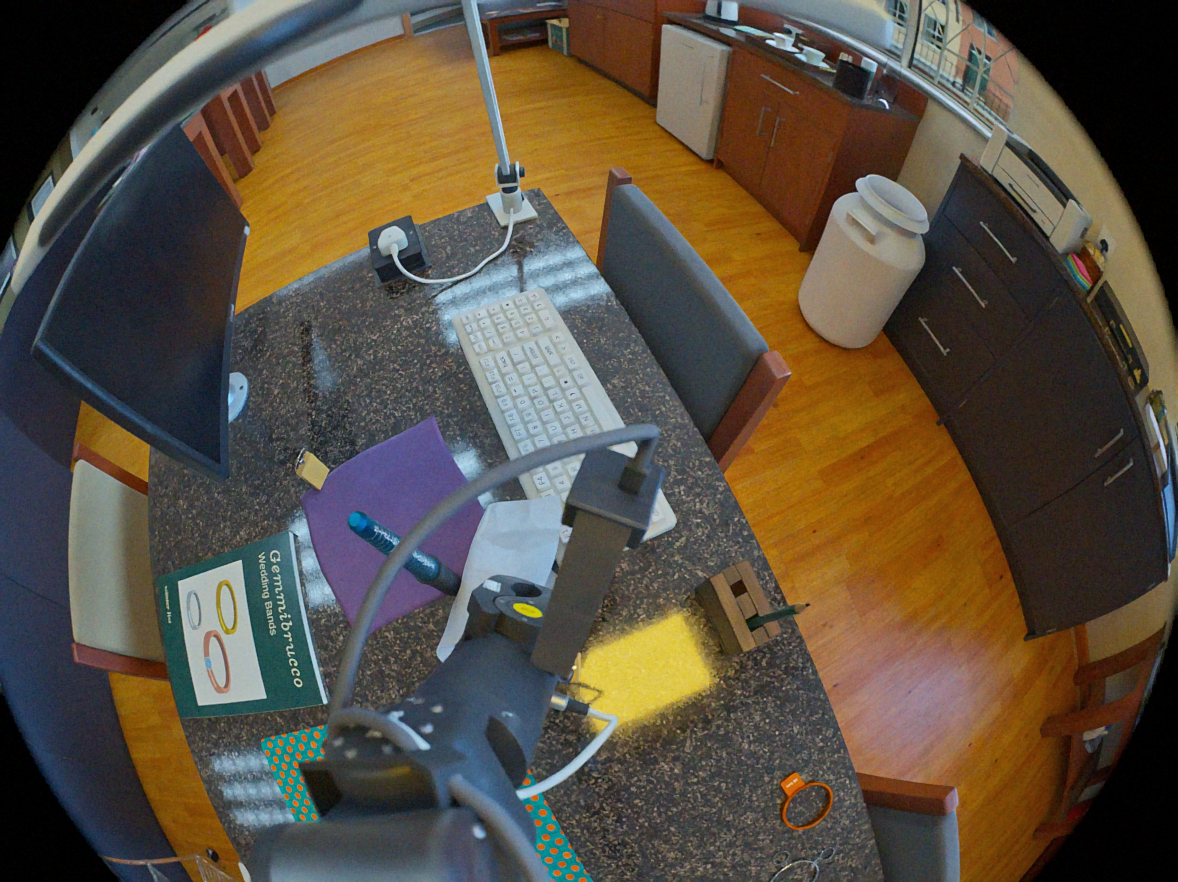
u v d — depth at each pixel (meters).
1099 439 0.624
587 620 0.248
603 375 0.588
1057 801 0.616
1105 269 0.460
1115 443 0.551
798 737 0.421
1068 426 0.756
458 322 0.603
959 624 1.120
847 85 0.934
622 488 0.248
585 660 0.467
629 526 0.240
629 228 0.628
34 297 0.910
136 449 1.450
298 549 0.514
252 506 0.536
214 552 0.512
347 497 0.537
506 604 0.296
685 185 1.855
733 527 0.514
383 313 0.642
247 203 2.092
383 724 0.136
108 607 0.481
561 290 0.643
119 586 0.532
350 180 2.017
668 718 0.440
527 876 0.091
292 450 0.564
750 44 1.138
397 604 0.490
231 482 0.550
